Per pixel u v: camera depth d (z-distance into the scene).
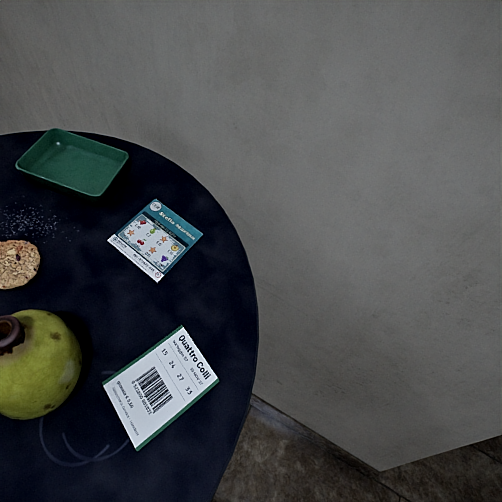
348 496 1.208
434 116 0.387
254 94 0.478
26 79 0.705
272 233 0.648
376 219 0.515
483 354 0.587
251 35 0.427
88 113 0.680
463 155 0.399
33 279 0.439
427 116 0.391
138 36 0.508
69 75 0.635
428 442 0.877
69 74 0.633
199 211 0.529
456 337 0.592
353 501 1.201
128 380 0.383
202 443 0.357
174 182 0.557
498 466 1.312
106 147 0.548
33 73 0.681
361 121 0.431
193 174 0.647
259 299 0.822
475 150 0.390
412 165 0.435
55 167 0.543
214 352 0.412
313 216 0.571
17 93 0.753
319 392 0.995
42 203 0.507
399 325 0.643
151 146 0.653
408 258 0.533
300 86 0.439
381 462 1.112
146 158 0.581
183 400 0.378
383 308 0.634
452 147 0.399
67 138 0.561
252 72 0.458
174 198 0.538
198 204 0.536
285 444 1.278
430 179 0.436
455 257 0.491
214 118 0.539
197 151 0.603
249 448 1.259
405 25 0.347
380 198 0.488
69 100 0.682
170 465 0.344
